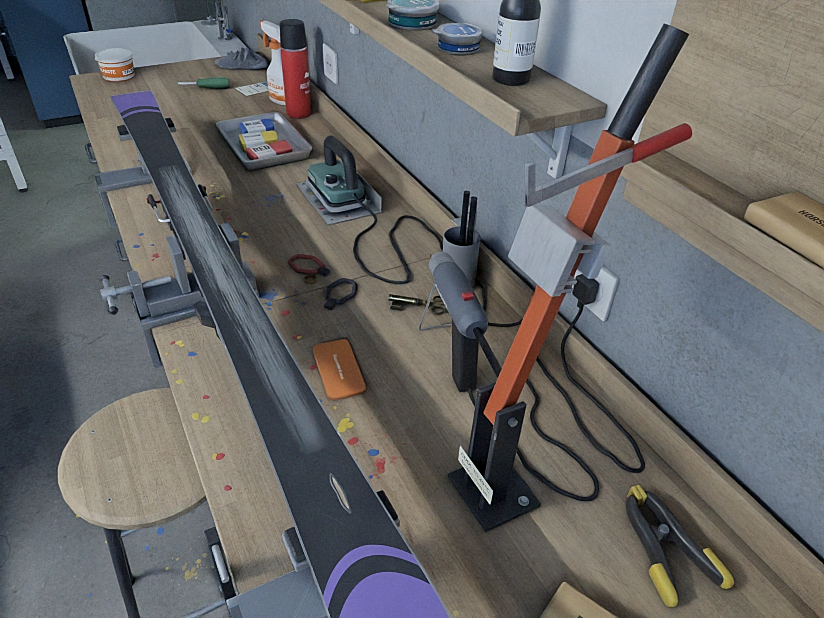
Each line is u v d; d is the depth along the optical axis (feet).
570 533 2.794
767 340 2.517
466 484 2.906
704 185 2.409
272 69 6.080
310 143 5.620
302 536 2.238
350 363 3.514
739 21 2.199
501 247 4.067
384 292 4.046
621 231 3.071
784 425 2.555
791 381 2.472
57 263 9.105
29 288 8.657
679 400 3.037
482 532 2.784
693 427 3.005
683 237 2.674
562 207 3.416
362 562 2.172
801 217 2.032
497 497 2.826
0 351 7.724
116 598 5.492
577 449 3.146
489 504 2.830
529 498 2.893
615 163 1.921
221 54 7.657
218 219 4.633
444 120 4.262
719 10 2.253
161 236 4.443
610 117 2.933
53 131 12.317
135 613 4.276
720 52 2.294
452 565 2.664
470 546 2.732
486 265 4.104
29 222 9.884
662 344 3.035
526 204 1.855
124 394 7.263
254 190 4.966
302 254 4.285
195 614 4.610
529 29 2.881
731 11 2.215
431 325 3.818
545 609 2.430
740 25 2.200
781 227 2.010
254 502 2.862
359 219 4.694
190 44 8.742
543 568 2.667
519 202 3.756
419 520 2.819
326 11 5.530
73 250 9.358
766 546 2.684
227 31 7.810
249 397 2.732
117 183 4.884
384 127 5.131
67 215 10.069
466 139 4.083
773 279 2.355
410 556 2.194
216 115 6.005
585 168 1.882
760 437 2.676
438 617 2.061
